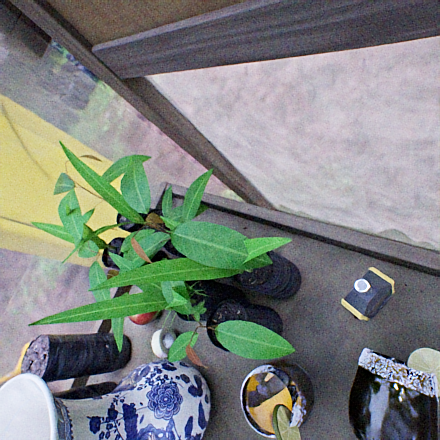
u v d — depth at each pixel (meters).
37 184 1.216
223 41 0.343
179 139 0.747
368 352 0.337
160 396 0.373
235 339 0.290
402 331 0.375
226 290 0.454
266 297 0.497
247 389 0.378
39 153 1.244
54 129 1.303
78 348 0.516
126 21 0.402
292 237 0.505
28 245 1.406
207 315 0.409
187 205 0.365
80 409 0.302
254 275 0.371
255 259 0.277
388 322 0.387
